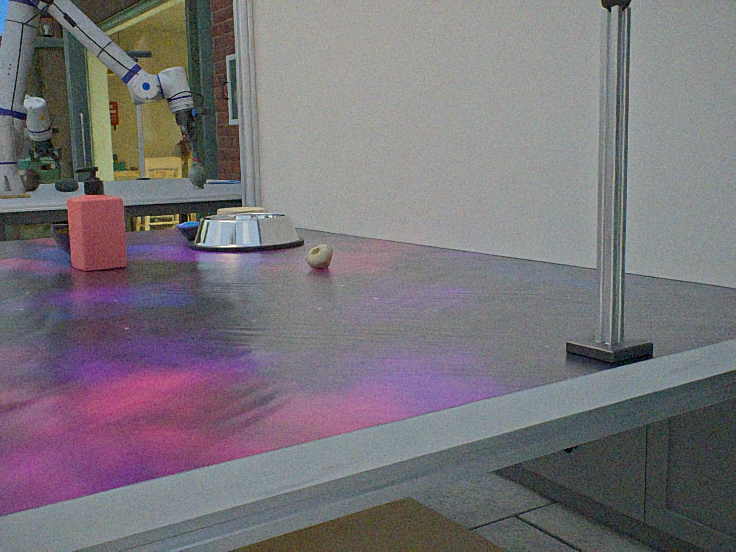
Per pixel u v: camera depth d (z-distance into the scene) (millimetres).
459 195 1645
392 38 1775
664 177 1248
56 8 3087
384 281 1302
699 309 1032
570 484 2216
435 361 814
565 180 1412
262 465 582
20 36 3180
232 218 1911
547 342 881
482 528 2167
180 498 551
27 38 3197
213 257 1641
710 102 1173
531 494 2369
